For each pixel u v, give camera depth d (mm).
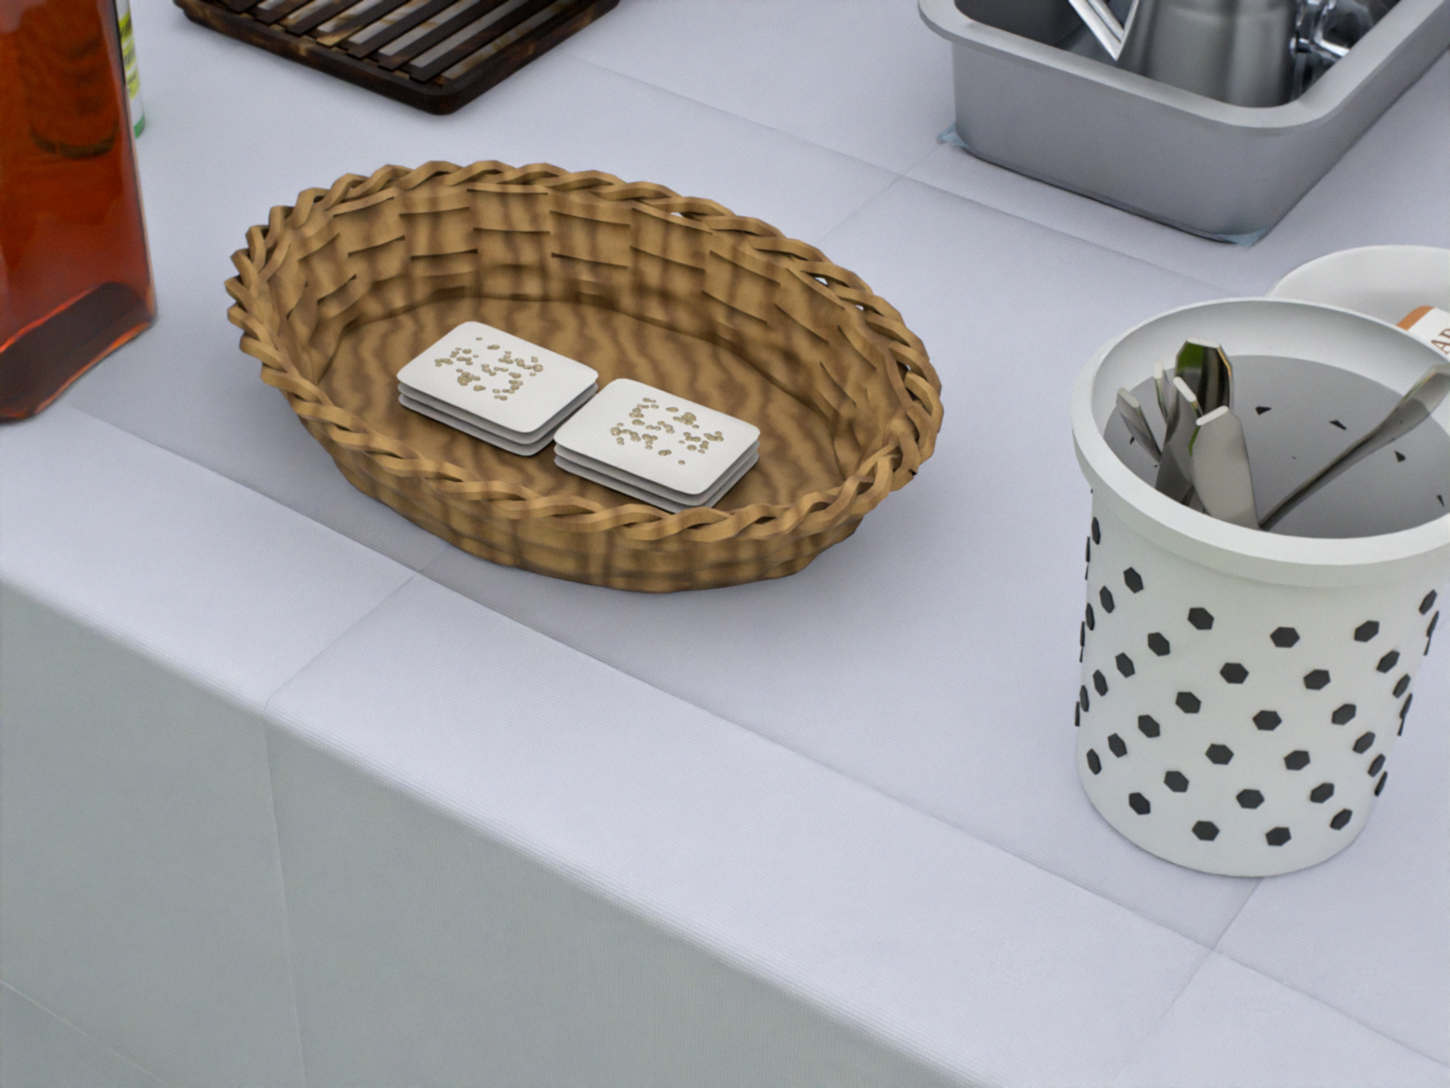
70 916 981
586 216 980
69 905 977
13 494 907
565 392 928
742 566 860
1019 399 962
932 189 1072
